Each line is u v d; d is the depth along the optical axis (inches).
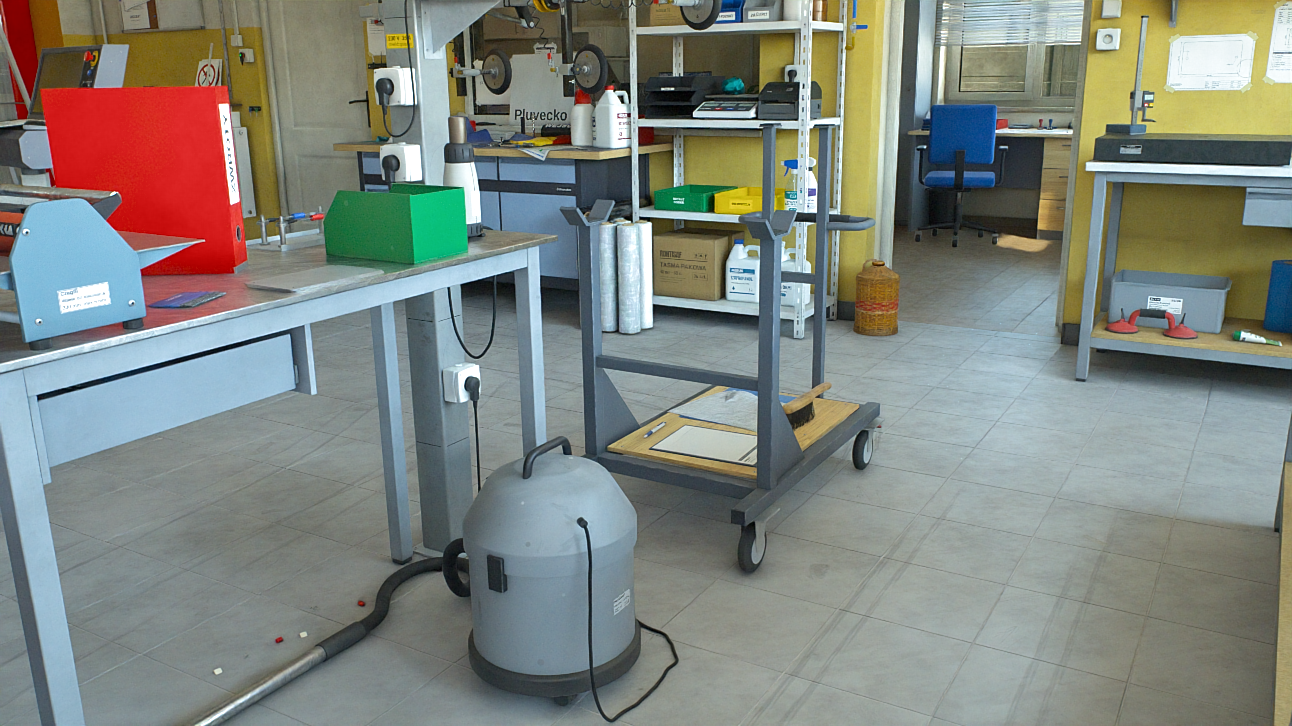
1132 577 100.25
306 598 98.45
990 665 85.80
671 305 203.47
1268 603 95.06
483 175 208.82
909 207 314.08
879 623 92.57
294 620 94.52
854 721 78.70
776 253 96.55
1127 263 176.93
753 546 100.70
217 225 72.25
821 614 94.23
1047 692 81.99
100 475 129.92
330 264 76.41
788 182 204.82
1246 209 146.01
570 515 77.10
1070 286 182.47
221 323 62.73
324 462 133.21
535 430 91.64
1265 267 166.70
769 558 105.21
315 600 98.05
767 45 200.52
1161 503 117.08
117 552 108.64
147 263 58.49
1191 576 100.28
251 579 102.35
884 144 201.47
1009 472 126.71
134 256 57.16
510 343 190.98
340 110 266.43
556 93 233.44
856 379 165.88
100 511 119.04
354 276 70.55
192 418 64.65
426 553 106.83
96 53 166.35
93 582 102.21
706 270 200.18
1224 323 164.92
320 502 120.80
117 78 167.86
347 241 78.83
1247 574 100.50
